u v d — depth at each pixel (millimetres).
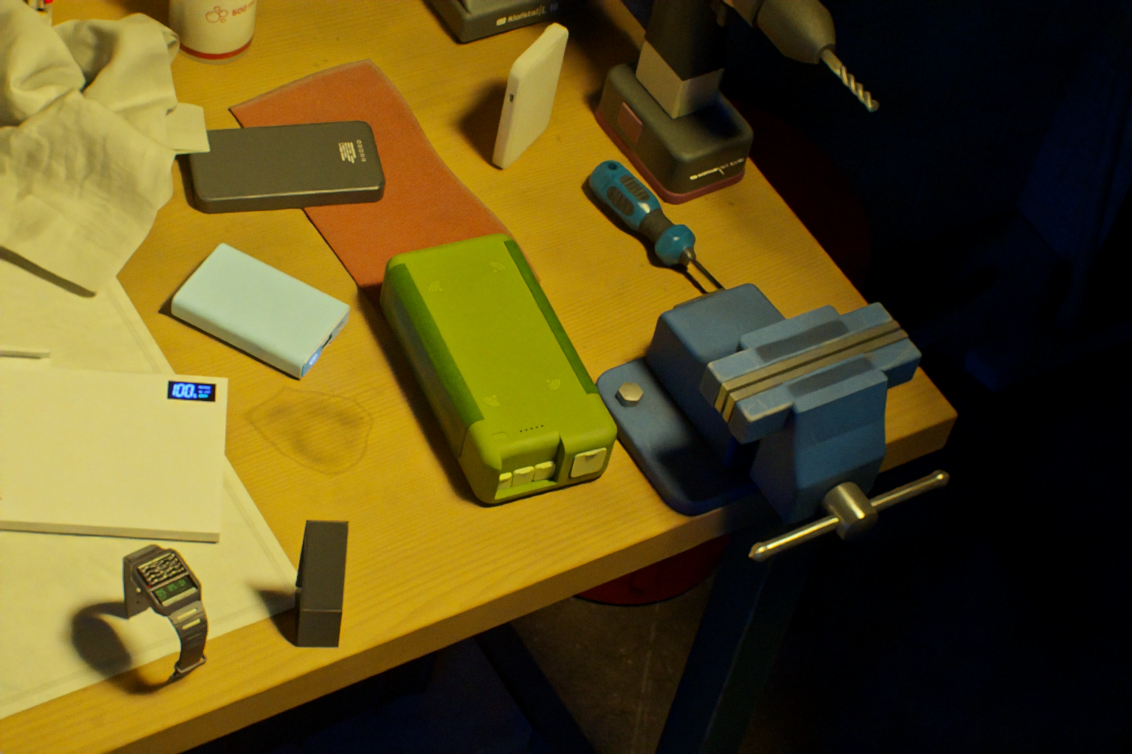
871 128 3003
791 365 1691
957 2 2903
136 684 1597
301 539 1690
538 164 1953
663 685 2762
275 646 1633
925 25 2903
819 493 1716
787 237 1947
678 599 2840
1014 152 3226
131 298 1800
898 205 3169
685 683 2173
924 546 2947
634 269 1899
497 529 1722
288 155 1892
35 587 1630
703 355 1752
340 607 1624
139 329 1782
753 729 2745
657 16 1909
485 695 2495
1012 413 3057
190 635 1558
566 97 2007
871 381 1694
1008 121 3161
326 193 1876
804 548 1999
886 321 1732
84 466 1682
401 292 1779
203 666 1614
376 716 2459
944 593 2907
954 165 3170
